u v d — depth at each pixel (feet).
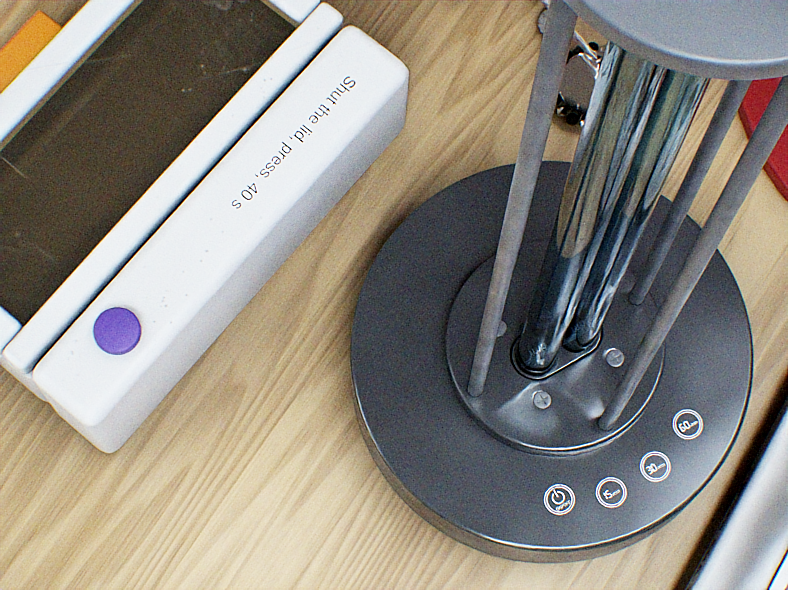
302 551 2.486
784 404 2.533
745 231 2.617
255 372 2.548
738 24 1.201
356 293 2.580
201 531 2.490
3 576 2.467
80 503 2.495
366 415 2.420
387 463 2.405
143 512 2.494
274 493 2.506
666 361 2.446
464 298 2.427
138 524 2.490
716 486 2.522
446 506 2.389
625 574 2.489
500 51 2.678
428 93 2.659
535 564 2.489
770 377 2.564
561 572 2.487
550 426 2.383
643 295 2.388
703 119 2.659
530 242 2.450
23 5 2.680
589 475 2.403
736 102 1.761
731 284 2.476
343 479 2.513
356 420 2.534
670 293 1.816
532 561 2.470
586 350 2.418
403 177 2.625
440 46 2.678
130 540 2.484
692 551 2.499
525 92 2.663
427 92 2.659
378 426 2.416
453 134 2.644
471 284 2.433
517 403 2.391
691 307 2.467
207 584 2.472
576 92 2.622
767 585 2.411
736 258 2.607
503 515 2.387
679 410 2.428
